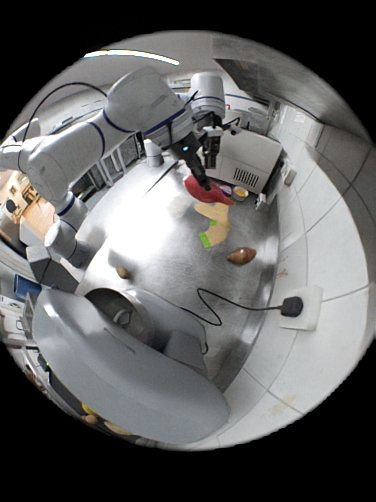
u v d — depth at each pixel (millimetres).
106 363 55
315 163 196
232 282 417
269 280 337
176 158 233
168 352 160
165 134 161
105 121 112
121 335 120
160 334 300
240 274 431
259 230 529
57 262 808
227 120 409
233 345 302
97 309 146
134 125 145
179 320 324
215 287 410
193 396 50
